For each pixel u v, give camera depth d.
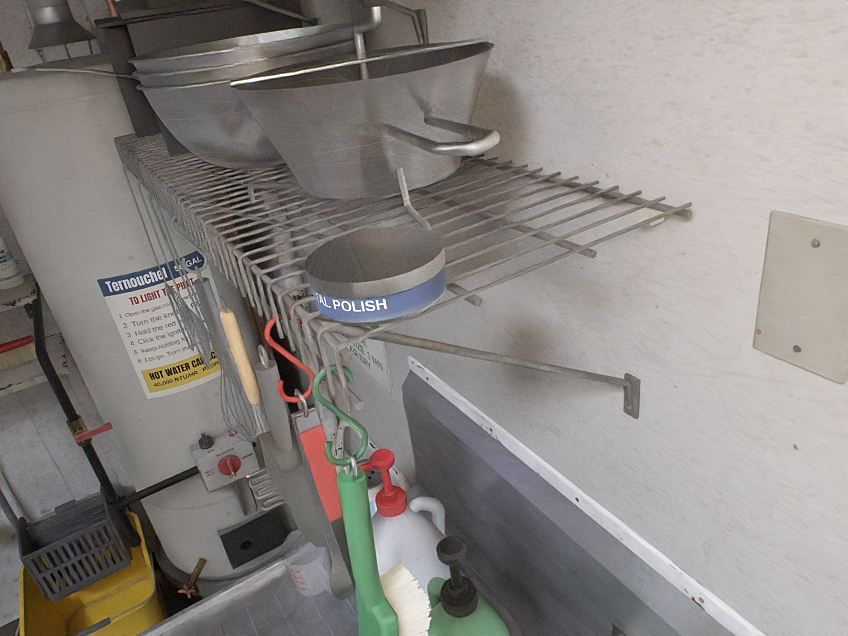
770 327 0.474
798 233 0.429
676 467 0.629
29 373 1.700
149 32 0.873
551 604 0.928
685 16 0.450
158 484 1.639
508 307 0.795
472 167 0.753
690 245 0.517
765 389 0.504
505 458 0.924
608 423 0.700
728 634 0.639
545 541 0.871
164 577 2.363
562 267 0.672
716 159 0.469
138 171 0.996
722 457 0.570
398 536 0.869
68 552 1.894
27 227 1.406
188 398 1.626
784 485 0.521
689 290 0.535
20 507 2.036
